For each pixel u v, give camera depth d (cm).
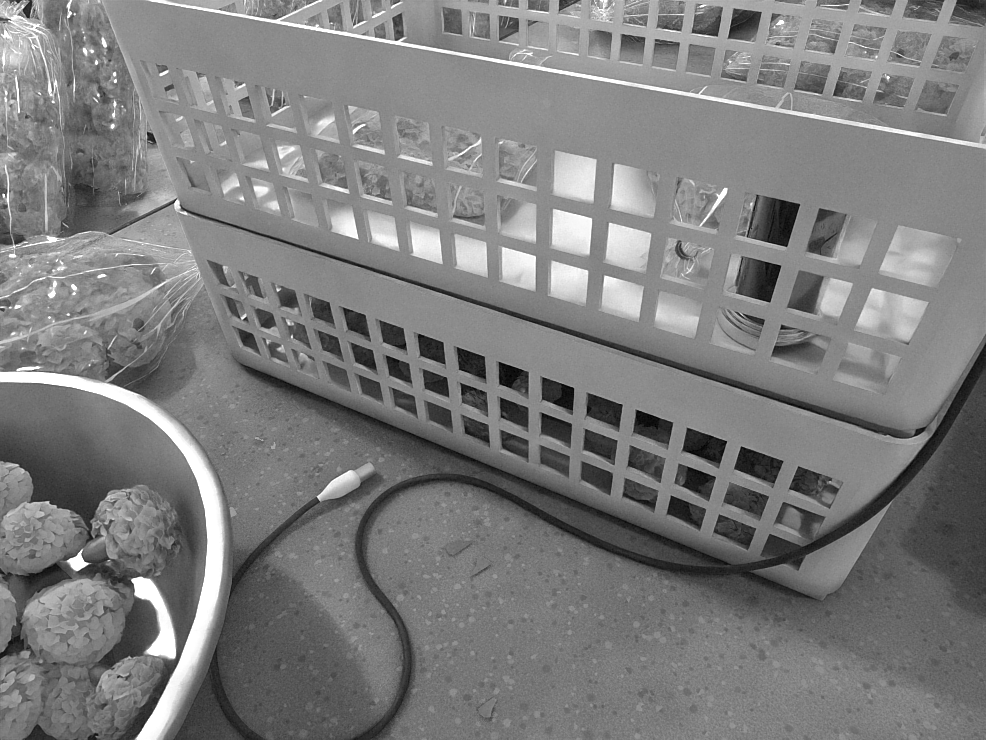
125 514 43.4
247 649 48.6
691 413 44.0
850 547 45.0
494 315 47.0
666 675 46.7
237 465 60.1
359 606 50.7
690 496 48.7
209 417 64.1
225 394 66.2
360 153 44.4
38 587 46.9
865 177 31.4
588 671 47.0
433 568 52.7
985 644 47.6
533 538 54.3
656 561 52.0
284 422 63.5
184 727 45.0
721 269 37.6
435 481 58.4
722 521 49.7
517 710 45.3
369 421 63.3
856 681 46.1
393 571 52.6
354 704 45.8
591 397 59.5
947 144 29.2
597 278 41.7
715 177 34.6
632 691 46.0
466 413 55.1
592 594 50.9
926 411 37.6
